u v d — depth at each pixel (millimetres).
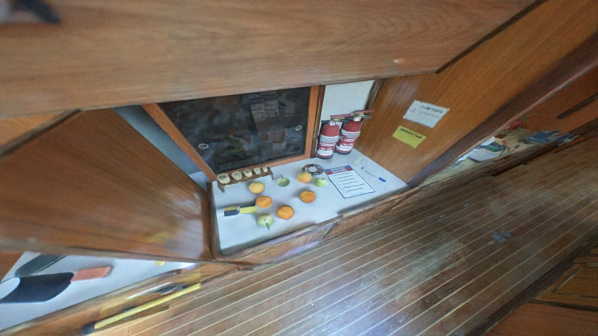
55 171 187
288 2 188
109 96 248
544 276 1043
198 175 813
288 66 290
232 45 221
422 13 256
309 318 923
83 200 203
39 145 183
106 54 190
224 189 705
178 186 460
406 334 866
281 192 689
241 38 215
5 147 160
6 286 377
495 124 401
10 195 146
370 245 1241
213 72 257
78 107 252
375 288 1028
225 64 249
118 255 223
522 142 1029
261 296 1007
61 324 461
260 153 831
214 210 603
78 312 418
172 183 434
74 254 183
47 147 190
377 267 1121
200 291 957
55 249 163
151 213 309
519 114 363
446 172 818
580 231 1294
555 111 1038
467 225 1355
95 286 449
